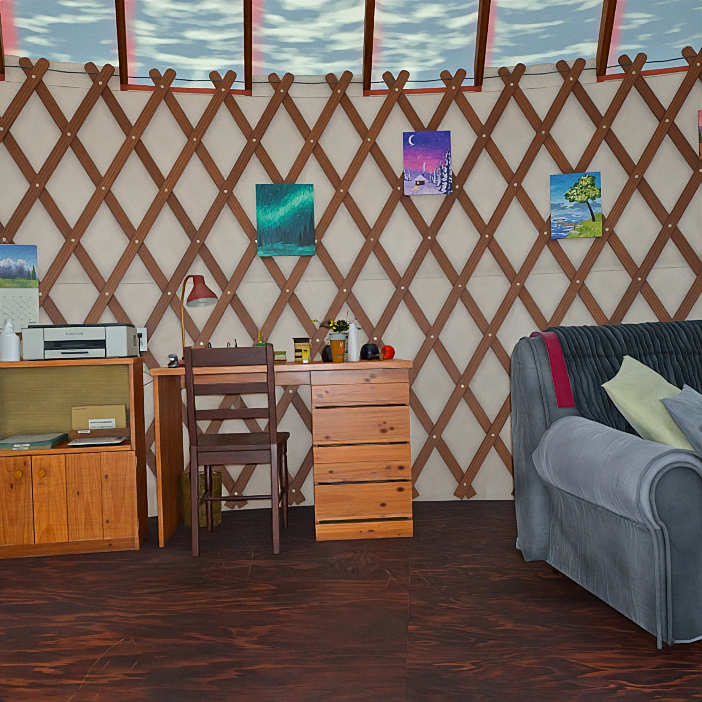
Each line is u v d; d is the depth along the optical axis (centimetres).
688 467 176.2
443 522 325.2
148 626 212.3
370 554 279.2
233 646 196.5
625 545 188.7
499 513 338.8
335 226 368.3
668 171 348.7
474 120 363.5
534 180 363.2
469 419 369.0
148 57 345.0
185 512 329.2
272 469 284.5
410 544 291.3
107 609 227.1
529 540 239.2
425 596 231.1
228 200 358.4
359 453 301.0
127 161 349.7
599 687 166.7
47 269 338.0
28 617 221.6
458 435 369.6
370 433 301.2
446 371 369.4
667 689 164.5
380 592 236.1
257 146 360.5
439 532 308.3
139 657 190.8
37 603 234.0
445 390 369.7
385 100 364.3
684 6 320.0
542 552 237.7
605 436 201.6
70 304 341.3
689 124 345.2
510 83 360.1
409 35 343.0
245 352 280.1
